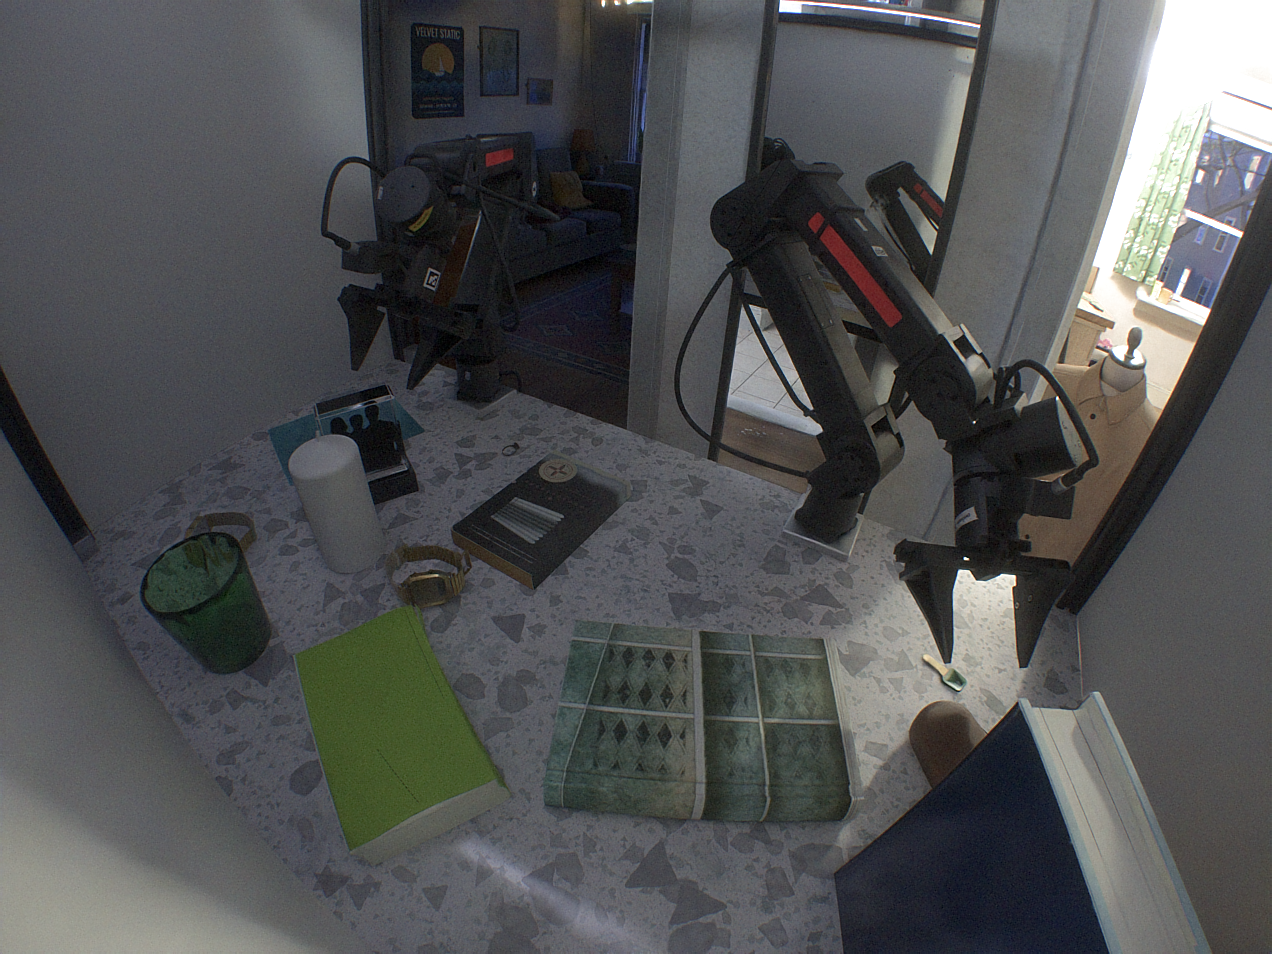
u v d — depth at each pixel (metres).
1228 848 0.184
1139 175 2.507
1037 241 0.706
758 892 0.316
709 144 0.898
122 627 0.418
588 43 3.903
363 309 0.576
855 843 0.344
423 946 0.268
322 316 0.756
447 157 0.531
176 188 0.485
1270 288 0.288
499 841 0.335
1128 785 0.150
